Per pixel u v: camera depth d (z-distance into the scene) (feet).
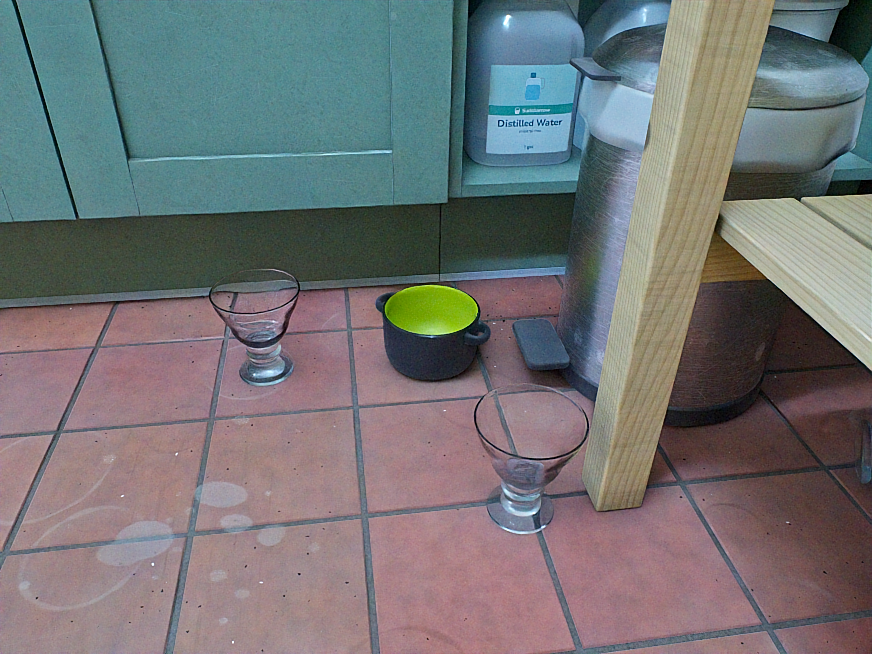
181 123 2.566
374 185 2.785
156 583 1.893
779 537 2.064
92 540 2.013
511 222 3.210
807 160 1.928
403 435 2.409
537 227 3.245
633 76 1.977
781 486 2.238
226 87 2.520
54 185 2.595
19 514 2.096
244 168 2.668
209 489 2.184
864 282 1.372
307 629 1.786
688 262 1.661
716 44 1.379
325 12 2.432
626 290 1.789
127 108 2.509
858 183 3.377
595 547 2.021
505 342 2.901
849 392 2.656
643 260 1.678
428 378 2.632
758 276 1.766
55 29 2.313
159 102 2.514
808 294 1.352
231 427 2.429
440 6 2.453
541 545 2.033
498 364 2.769
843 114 1.911
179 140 2.598
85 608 1.826
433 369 2.596
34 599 1.845
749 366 2.396
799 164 1.930
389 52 2.537
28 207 2.626
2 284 3.005
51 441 2.359
